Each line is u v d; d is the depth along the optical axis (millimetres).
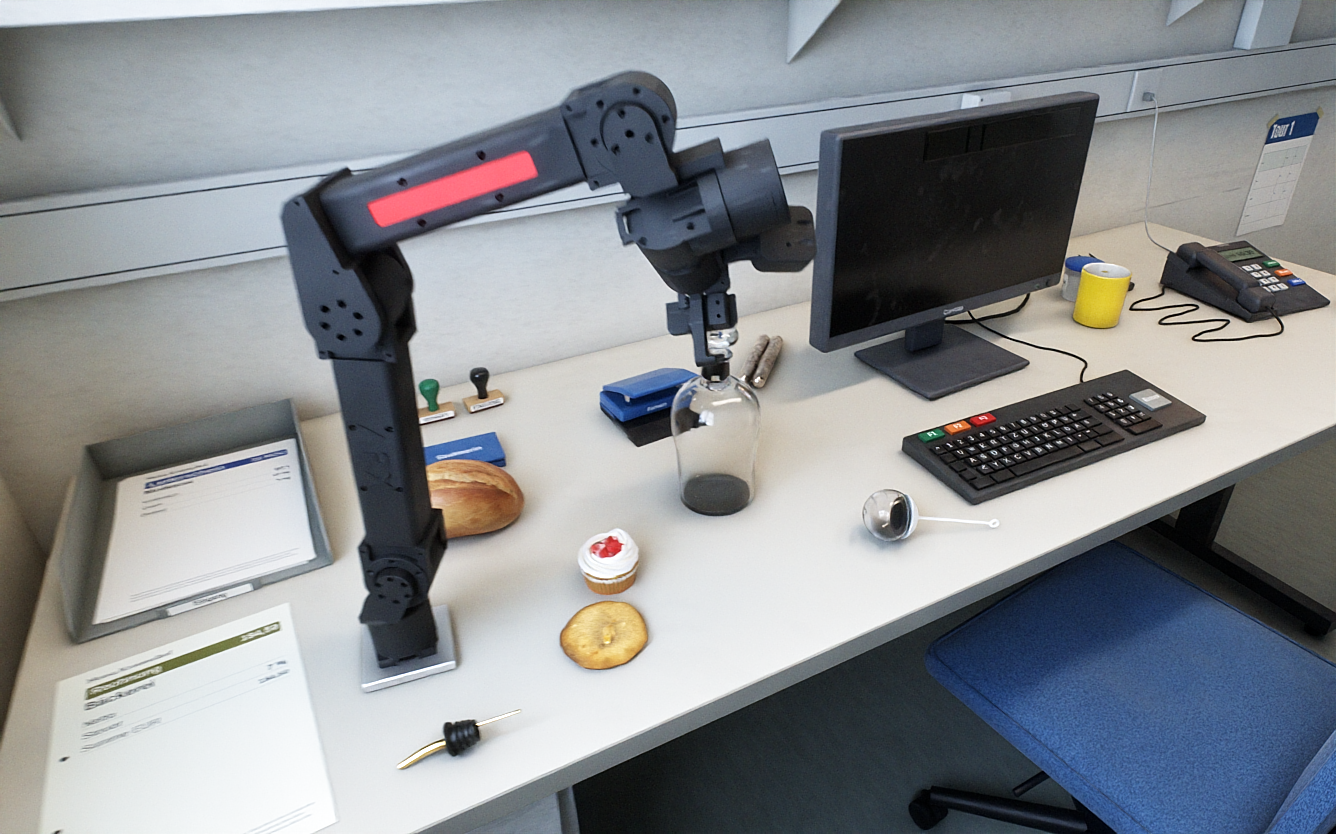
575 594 885
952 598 873
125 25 934
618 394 1197
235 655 820
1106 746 1018
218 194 1021
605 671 790
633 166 540
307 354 1189
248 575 914
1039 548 930
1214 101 1832
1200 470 1054
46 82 924
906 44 1428
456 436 1176
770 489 1043
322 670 801
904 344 1348
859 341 1204
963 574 896
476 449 1112
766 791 1490
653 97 526
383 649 780
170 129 996
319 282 579
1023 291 1344
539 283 1307
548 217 1266
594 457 1118
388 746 723
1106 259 1732
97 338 1058
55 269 978
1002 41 1522
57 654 829
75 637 836
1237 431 1133
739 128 1313
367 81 1070
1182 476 1044
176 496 1051
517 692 771
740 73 1307
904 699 1660
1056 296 1565
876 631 833
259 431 1162
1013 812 1336
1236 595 1891
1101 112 1680
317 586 907
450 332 1275
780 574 904
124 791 690
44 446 1085
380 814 667
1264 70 1866
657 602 871
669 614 855
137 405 1115
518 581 905
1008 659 1141
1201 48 1783
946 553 927
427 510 741
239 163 1045
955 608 885
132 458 1098
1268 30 1795
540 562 932
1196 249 1531
